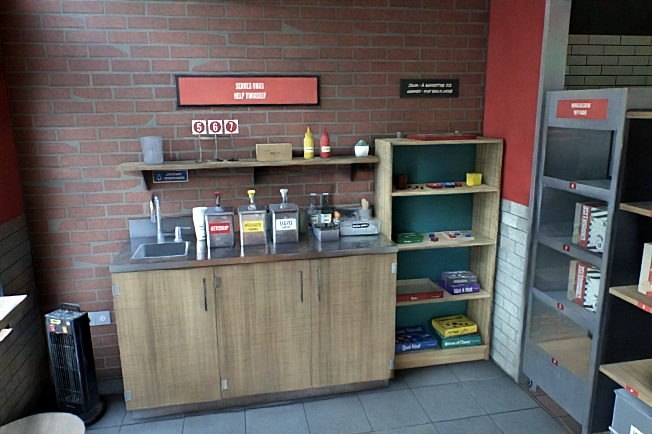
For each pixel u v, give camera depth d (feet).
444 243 9.809
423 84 9.909
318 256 8.386
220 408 8.942
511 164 9.420
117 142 9.036
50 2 8.337
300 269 8.417
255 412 8.813
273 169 9.711
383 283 8.790
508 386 9.539
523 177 9.054
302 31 9.268
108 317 9.650
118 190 9.223
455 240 9.974
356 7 9.371
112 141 9.014
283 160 9.155
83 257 9.353
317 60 9.438
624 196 6.836
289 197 9.900
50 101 8.665
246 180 9.651
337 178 10.014
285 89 9.375
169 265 7.909
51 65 8.548
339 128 9.797
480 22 9.912
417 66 9.846
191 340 8.300
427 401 9.084
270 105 9.385
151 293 7.991
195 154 9.353
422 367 10.263
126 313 7.980
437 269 10.892
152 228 9.421
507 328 9.880
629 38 10.642
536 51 8.477
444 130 10.251
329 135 9.800
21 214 8.803
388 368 9.191
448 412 8.753
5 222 8.161
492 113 10.003
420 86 9.905
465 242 9.863
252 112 9.405
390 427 8.365
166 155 9.250
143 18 8.672
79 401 8.490
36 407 9.015
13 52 8.386
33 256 9.174
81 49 8.583
